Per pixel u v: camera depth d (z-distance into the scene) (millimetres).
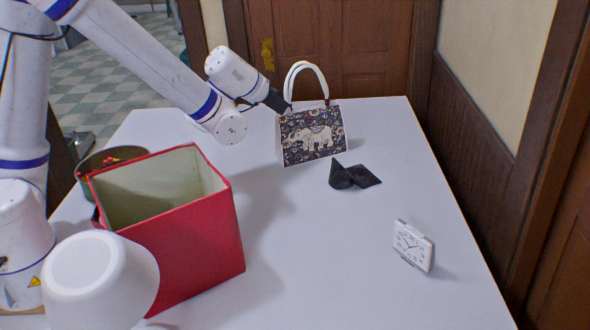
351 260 1147
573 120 949
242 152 1650
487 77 1364
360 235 1225
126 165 1104
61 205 1437
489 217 1357
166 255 967
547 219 1107
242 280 1112
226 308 1042
